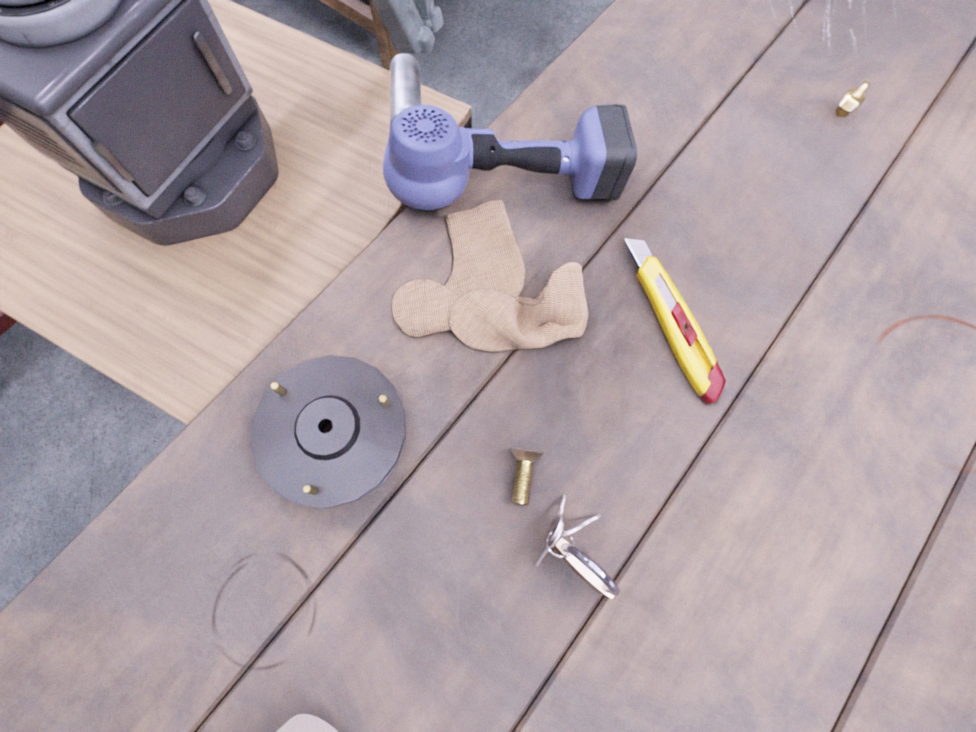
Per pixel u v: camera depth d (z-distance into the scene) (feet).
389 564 1.421
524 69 5.713
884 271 1.711
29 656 1.350
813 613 1.378
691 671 1.335
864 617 1.375
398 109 1.725
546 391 1.580
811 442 1.527
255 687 1.326
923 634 1.360
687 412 1.557
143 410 4.466
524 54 5.785
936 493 1.478
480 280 1.668
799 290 1.689
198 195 1.860
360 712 1.307
